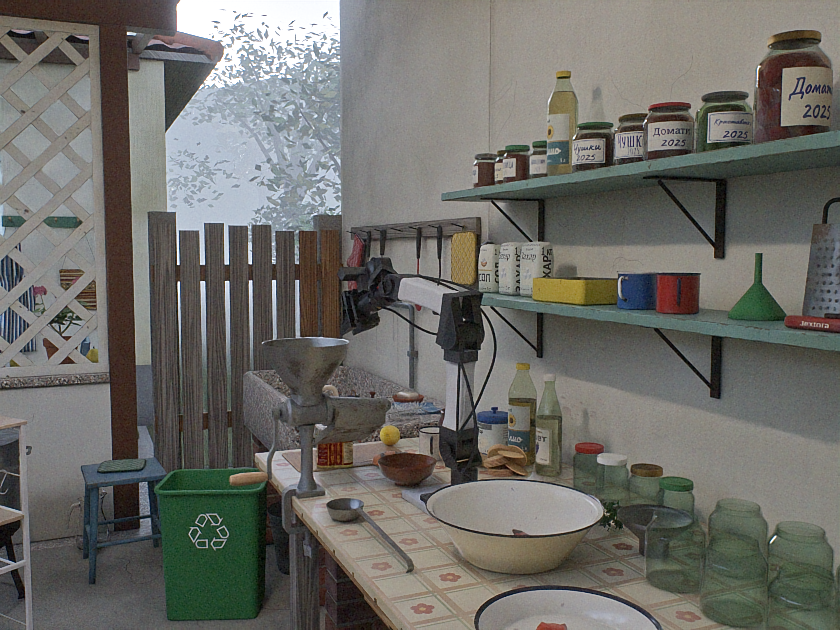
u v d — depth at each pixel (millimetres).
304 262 3948
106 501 3821
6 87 3569
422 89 3072
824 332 1212
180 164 17902
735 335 1337
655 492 1889
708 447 1724
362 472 2090
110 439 3808
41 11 3564
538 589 1271
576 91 2136
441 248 2893
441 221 2897
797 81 1302
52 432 3705
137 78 5993
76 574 3339
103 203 3752
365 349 3775
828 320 1211
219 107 18980
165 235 3680
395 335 3412
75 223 5879
